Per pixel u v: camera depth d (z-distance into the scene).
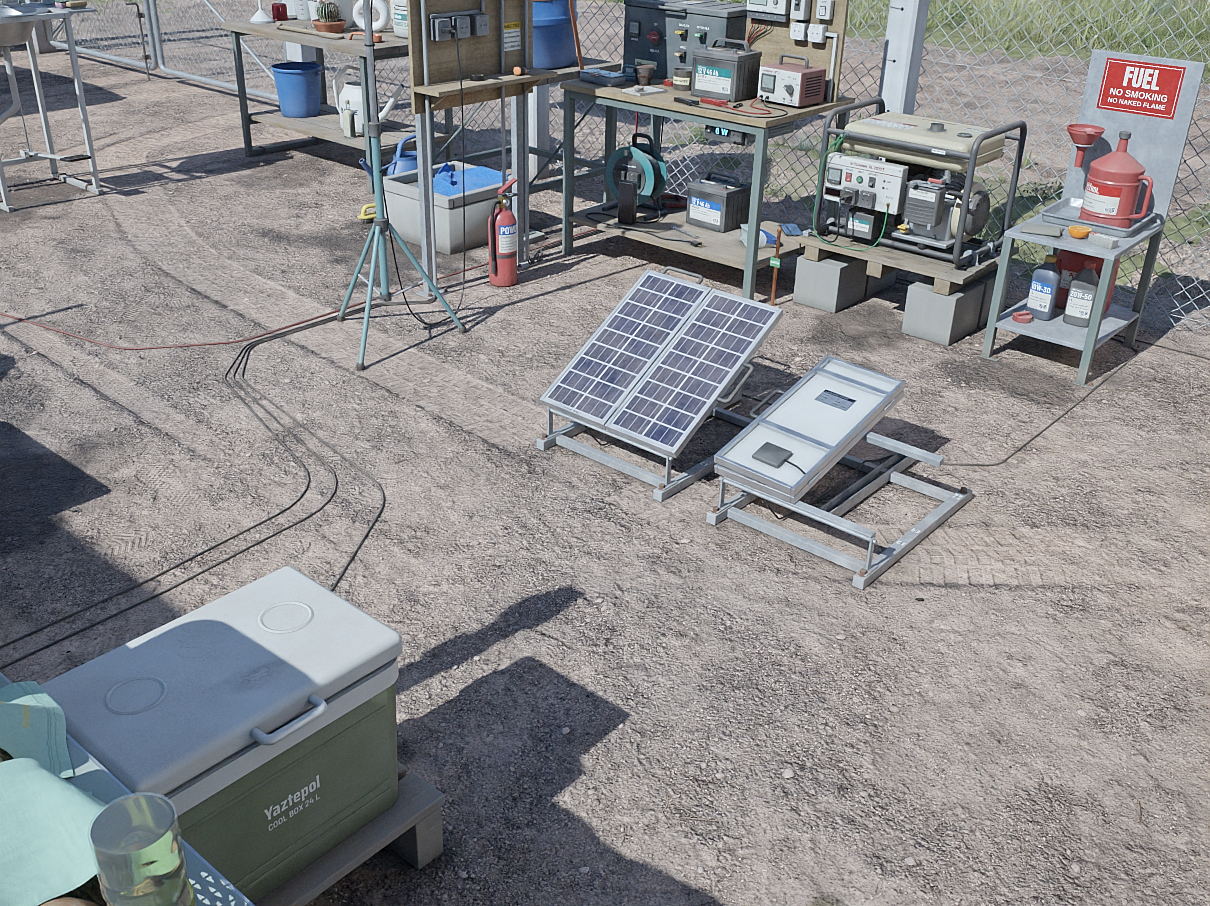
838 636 2.643
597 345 3.458
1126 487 3.311
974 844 2.103
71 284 4.565
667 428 3.176
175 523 3.009
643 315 3.476
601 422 3.261
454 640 2.600
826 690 2.478
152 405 3.622
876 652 2.600
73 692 1.687
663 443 3.148
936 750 2.321
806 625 2.684
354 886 1.984
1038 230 3.896
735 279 4.817
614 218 4.961
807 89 4.357
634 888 1.995
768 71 4.399
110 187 5.811
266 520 3.028
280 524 3.018
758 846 2.086
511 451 3.411
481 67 4.376
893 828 2.133
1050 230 3.881
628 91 4.559
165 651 1.777
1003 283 3.998
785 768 2.265
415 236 5.113
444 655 2.551
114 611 2.664
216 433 3.465
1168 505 3.225
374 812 1.937
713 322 3.367
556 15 5.005
